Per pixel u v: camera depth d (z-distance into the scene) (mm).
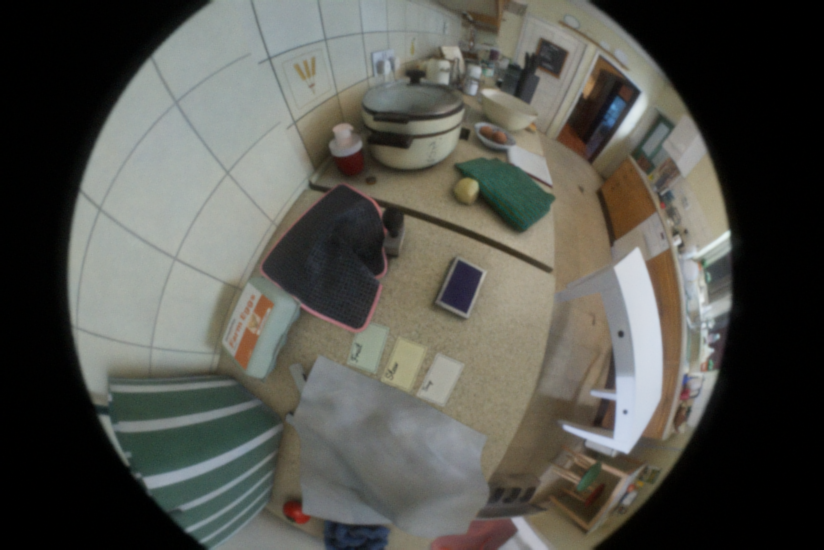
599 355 996
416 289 304
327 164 401
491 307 292
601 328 1074
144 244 82
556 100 1370
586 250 1328
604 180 1793
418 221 345
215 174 165
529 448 817
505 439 215
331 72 237
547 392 964
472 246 327
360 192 368
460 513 97
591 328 1086
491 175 347
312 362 268
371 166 398
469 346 273
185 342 172
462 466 170
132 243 61
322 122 318
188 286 175
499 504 518
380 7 140
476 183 327
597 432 447
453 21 419
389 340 279
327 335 282
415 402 247
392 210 239
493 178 344
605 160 1582
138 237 69
